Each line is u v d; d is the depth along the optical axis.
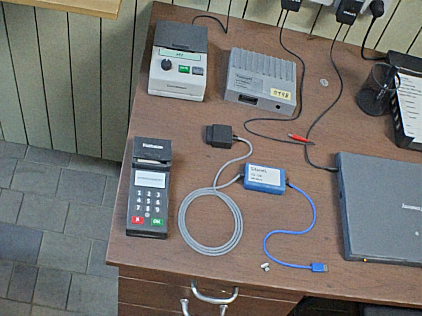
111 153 1.856
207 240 0.963
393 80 1.189
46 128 1.765
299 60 1.266
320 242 1.006
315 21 1.309
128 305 1.187
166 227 0.929
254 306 1.122
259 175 1.032
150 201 0.948
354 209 1.022
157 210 0.941
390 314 1.257
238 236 0.980
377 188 1.061
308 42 1.309
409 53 1.354
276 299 1.078
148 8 1.314
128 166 1.015
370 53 1.337
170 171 1.027
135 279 1.051
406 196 1.065
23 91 1.615
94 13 0.953
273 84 1.155
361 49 1.276
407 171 1.102
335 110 1.200
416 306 0.981
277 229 1.003
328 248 1.002
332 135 1.158
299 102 1.191
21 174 1.793
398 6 1.235
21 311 1.544
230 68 1.157
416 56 1.360
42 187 1.782
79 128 1.754
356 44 1.352
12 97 1.643
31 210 1.728
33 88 1.600
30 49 1.461
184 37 1.146
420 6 1.226
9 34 1.416
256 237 0.986
